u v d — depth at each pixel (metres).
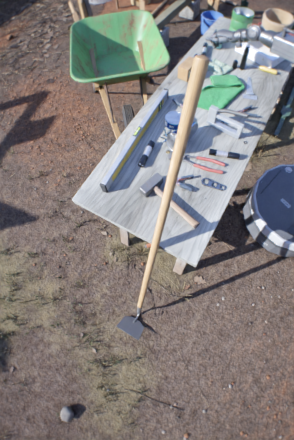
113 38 1.902
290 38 0.895
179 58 2.453
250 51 1.272
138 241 1.739
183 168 1.046
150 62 1.759
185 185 0.993
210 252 1.693
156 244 0.878
